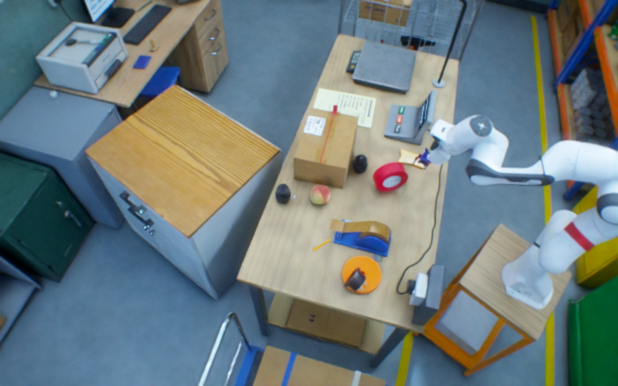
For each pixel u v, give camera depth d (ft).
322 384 5.824
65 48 7.332
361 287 4.904
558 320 7.761
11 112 7.198
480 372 7.206
